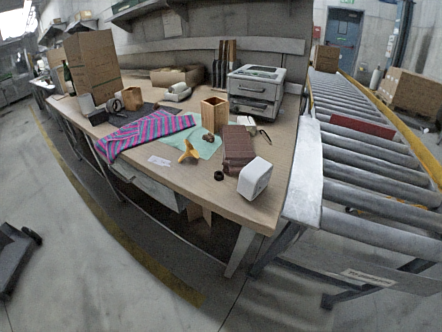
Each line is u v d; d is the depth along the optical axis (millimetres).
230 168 377
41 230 939
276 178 361
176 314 572
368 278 197
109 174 1047
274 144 472
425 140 1242
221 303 606
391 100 1918
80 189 1340
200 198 345
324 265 268
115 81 856
